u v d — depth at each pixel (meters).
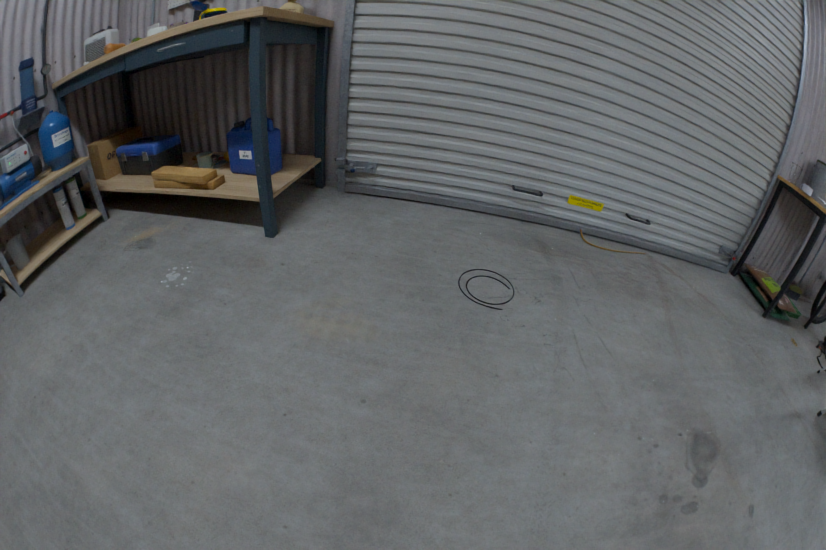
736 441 0.600
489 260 1.248
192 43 0.720
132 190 1.170
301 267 1.098
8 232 0.756
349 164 1.534
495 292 1.096
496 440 0.670
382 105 1.334
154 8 0.965
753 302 1.269
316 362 0.798
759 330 1.060
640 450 0.633
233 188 1.181
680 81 0.952
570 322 1.010
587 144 1.282
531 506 0.539
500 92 1.219
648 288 1.227
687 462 0.581
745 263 1.427
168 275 0.982
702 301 1.201
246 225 1.287
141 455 0.493
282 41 0.901
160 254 1.071
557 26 0.964
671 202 1.345
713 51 0.774
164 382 0.662
